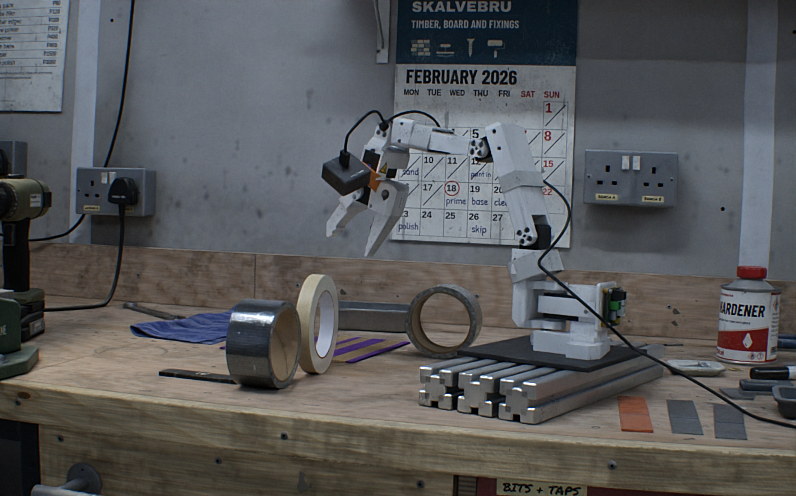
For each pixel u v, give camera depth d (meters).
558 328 1.110
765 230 1.554
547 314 1.113
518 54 1.627
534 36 1.620
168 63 1.779
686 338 1.574
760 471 0.854
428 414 0.984
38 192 1.359
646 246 1.601
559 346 1.095
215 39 1.755
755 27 1.539
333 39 1.704
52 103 1.837
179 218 1.790
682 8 1.565
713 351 1.446
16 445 1.905
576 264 1.629
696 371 1.232
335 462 0.970
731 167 1.562
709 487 0.866
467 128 1.654
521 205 1.111
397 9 1.675
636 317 1.591
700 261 1.582
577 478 0.893
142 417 0.993
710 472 0.865
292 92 1.726
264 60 1.735
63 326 1.456
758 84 1.544
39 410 1.023
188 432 0.982
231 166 1.760
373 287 1.690
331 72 1.708
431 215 1.676
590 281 1.605
